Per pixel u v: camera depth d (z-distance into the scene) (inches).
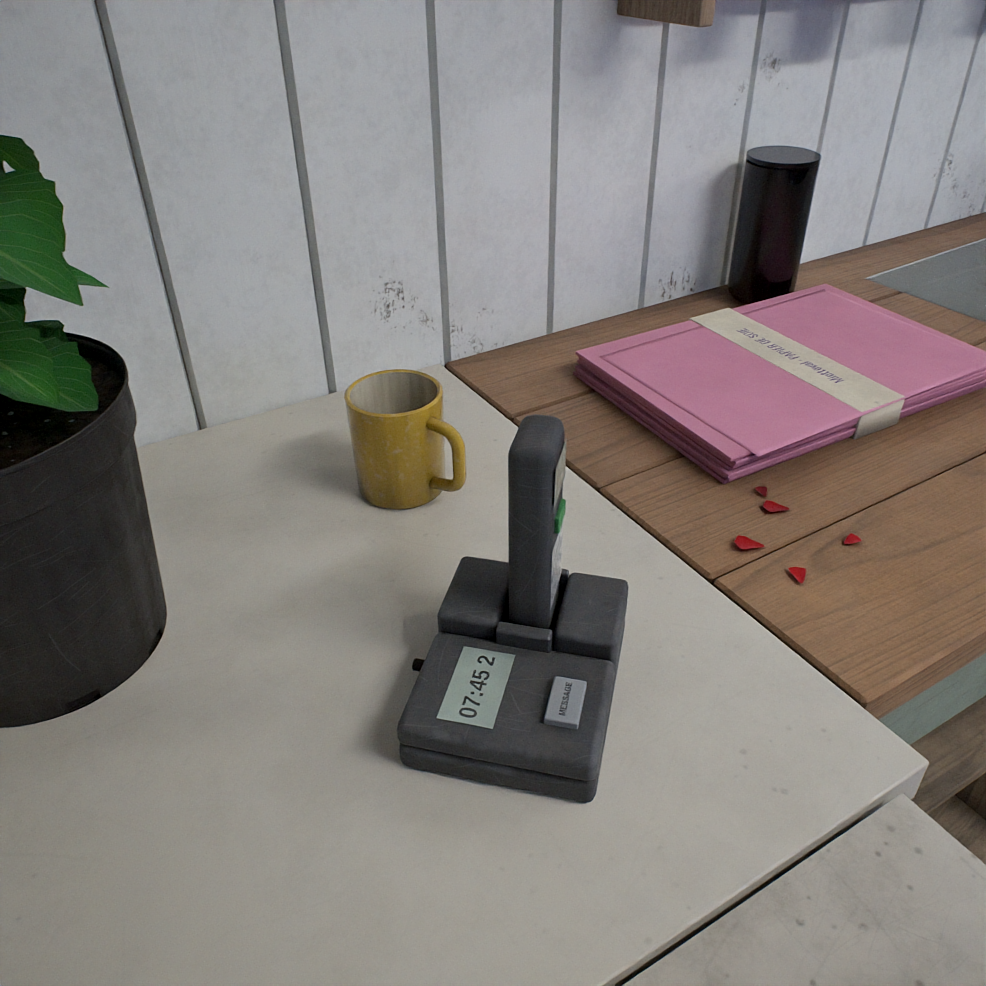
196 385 32.88
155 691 22.63
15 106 25.57
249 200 30.45
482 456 31.73
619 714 21.76
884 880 18.04
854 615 24.55
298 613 24.99
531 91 34.05
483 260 36.77
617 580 22.99
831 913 17.48
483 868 18.40
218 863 18.59
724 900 17.76
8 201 15.65
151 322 30.77
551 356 38.39
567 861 18.50
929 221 51.95
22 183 19.40
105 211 28.22
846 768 20.33
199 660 23.52
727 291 44.18
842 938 17.06
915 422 33.23
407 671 23.07
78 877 18.37
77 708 22.18
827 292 40.84
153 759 20.85
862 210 48.19
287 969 16.74
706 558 26.73
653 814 19.40
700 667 23.02
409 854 18.69
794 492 29.55
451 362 38.06
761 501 29.15
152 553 23.21
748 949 16.91
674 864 18.40
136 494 21.72
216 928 17.42
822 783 20.00
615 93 36.10
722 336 37.04
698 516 28.51
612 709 21.89
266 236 31.40
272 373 34.23
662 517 28.50
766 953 16.84
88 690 21.99
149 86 27.12
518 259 37.69
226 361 32.97
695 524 28.16
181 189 29.10
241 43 27.87
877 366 34.54
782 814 19.35
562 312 40.48
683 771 20.33
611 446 32.15
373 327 35.59
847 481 30.04
